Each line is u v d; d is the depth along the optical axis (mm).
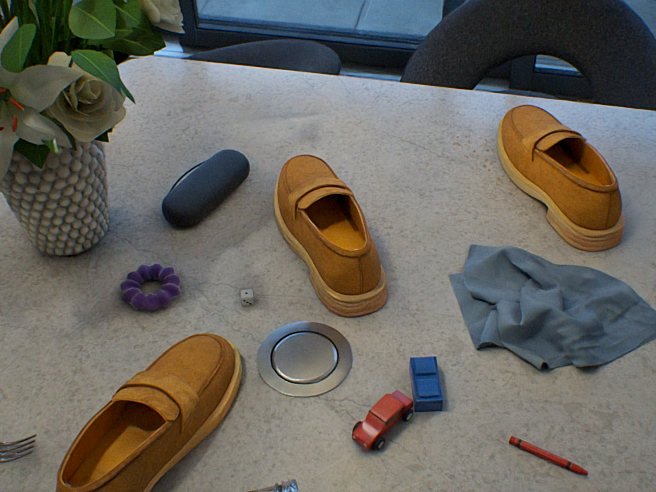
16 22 882
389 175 1331
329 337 1111
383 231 1247
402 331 1119
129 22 953
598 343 1090
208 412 1007
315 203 1252
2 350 1109
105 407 954
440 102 1458
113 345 1112
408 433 1013
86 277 1195
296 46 1863
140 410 1010
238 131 1414
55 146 923
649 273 1181
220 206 1290
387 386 1060
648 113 1428
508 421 1022
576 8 1825
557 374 1067
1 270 1207
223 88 1498
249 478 976
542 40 1861
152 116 1447
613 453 989
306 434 1015
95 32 936
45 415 1039
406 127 1413
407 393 1052
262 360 1088
